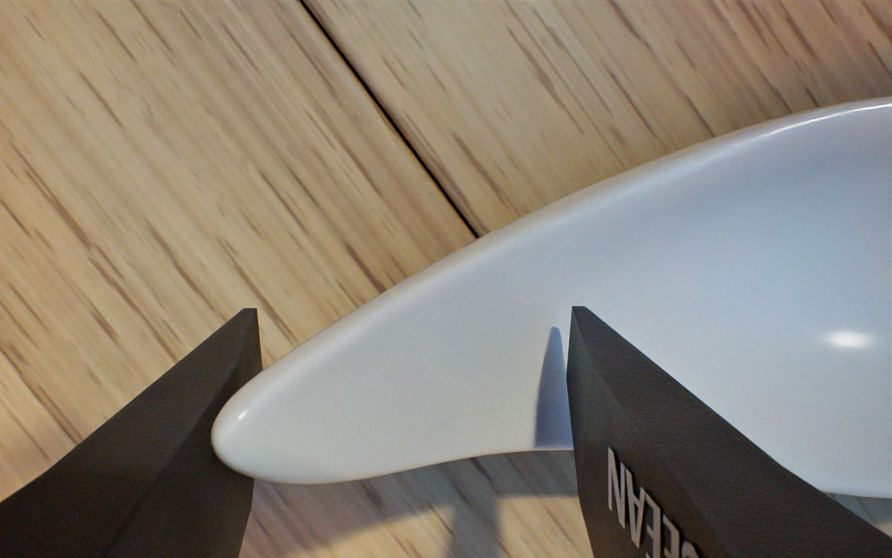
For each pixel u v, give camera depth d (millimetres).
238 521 114
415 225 157
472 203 157
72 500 86
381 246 158
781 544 81
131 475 90
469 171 156
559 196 157
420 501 164
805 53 154
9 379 160
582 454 117
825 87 155
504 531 166
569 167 156
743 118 156
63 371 160
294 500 164
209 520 104
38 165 155
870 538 82
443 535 165
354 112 154
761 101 155
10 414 161
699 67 154
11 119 154
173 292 158
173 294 158
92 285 158
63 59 152
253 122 154
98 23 152
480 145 156
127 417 99
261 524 165
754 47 154
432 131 155
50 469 91
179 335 159
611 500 107
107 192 156
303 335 160
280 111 154
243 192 156
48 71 153
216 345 114
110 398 161
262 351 160
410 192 157
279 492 164
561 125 155
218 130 155
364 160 156
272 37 152
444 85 154
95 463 92
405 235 158
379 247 158
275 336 160
